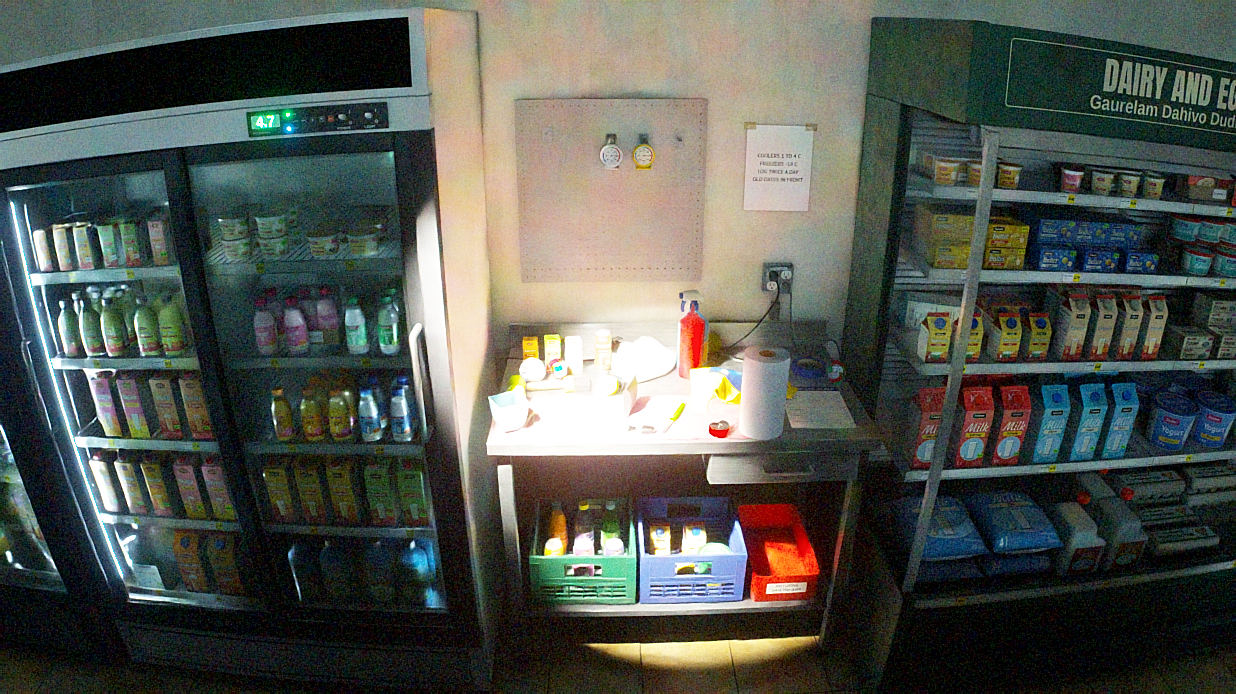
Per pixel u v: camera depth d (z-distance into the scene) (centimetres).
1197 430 223.9
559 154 239.7
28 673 218.8
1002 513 223.2
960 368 177.8
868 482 273.7
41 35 216.4
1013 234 197.5
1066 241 207.0
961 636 213.3
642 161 236.6
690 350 239.8
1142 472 247.7
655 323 263.9
